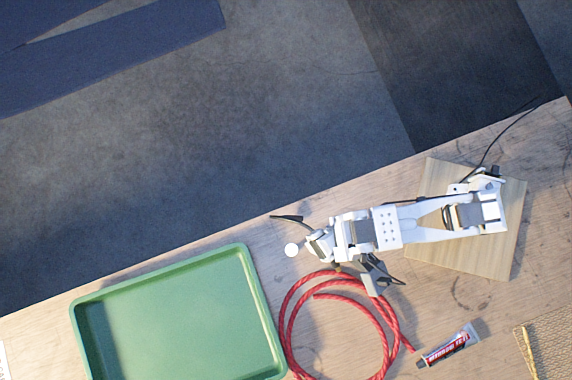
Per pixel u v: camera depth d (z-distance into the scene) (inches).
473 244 32.33
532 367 31.20
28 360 32.02
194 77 71.63
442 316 32.08
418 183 33.33
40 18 73.01
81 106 71.23
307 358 31.82
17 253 68.35
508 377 31.50
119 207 69.08
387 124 70.28
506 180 32.90
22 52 72.29
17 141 70.61
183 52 72.20
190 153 70.05
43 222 68.92
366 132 70.16
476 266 32.12
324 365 31.74
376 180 33.40
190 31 72.44
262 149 70.00
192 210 68.89
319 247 25.51
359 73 71.41
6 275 67.94
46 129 70.81
